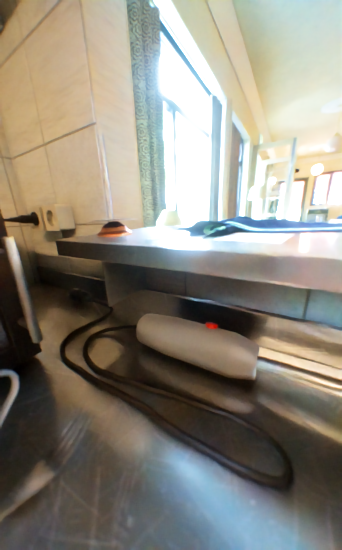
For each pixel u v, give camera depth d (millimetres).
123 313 447
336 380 206
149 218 1284
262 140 4169
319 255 150
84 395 245
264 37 1961
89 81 369
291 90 2864
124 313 446
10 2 416
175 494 155
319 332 268
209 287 357
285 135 4617
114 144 435
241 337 256
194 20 1368
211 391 243
